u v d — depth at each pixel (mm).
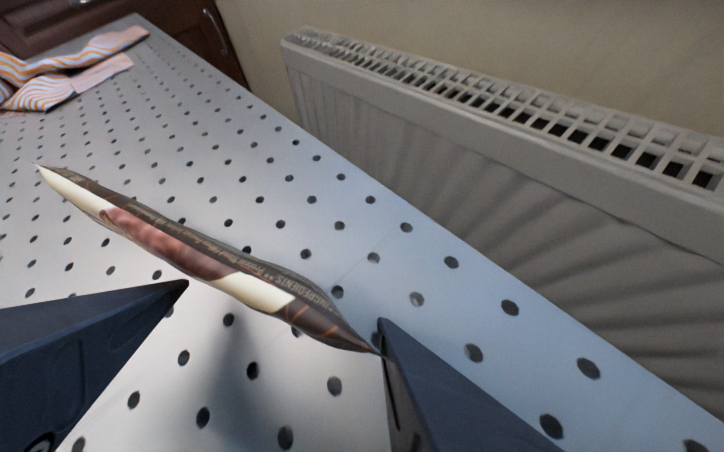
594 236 221
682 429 70
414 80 284
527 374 83
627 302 235
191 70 297
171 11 705
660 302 210
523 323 91
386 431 82
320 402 90
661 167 168
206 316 117
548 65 242
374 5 349
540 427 76
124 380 107
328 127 486
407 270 111
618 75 210
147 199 175
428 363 60
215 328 113
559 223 235
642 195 174
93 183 107
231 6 698
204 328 114
